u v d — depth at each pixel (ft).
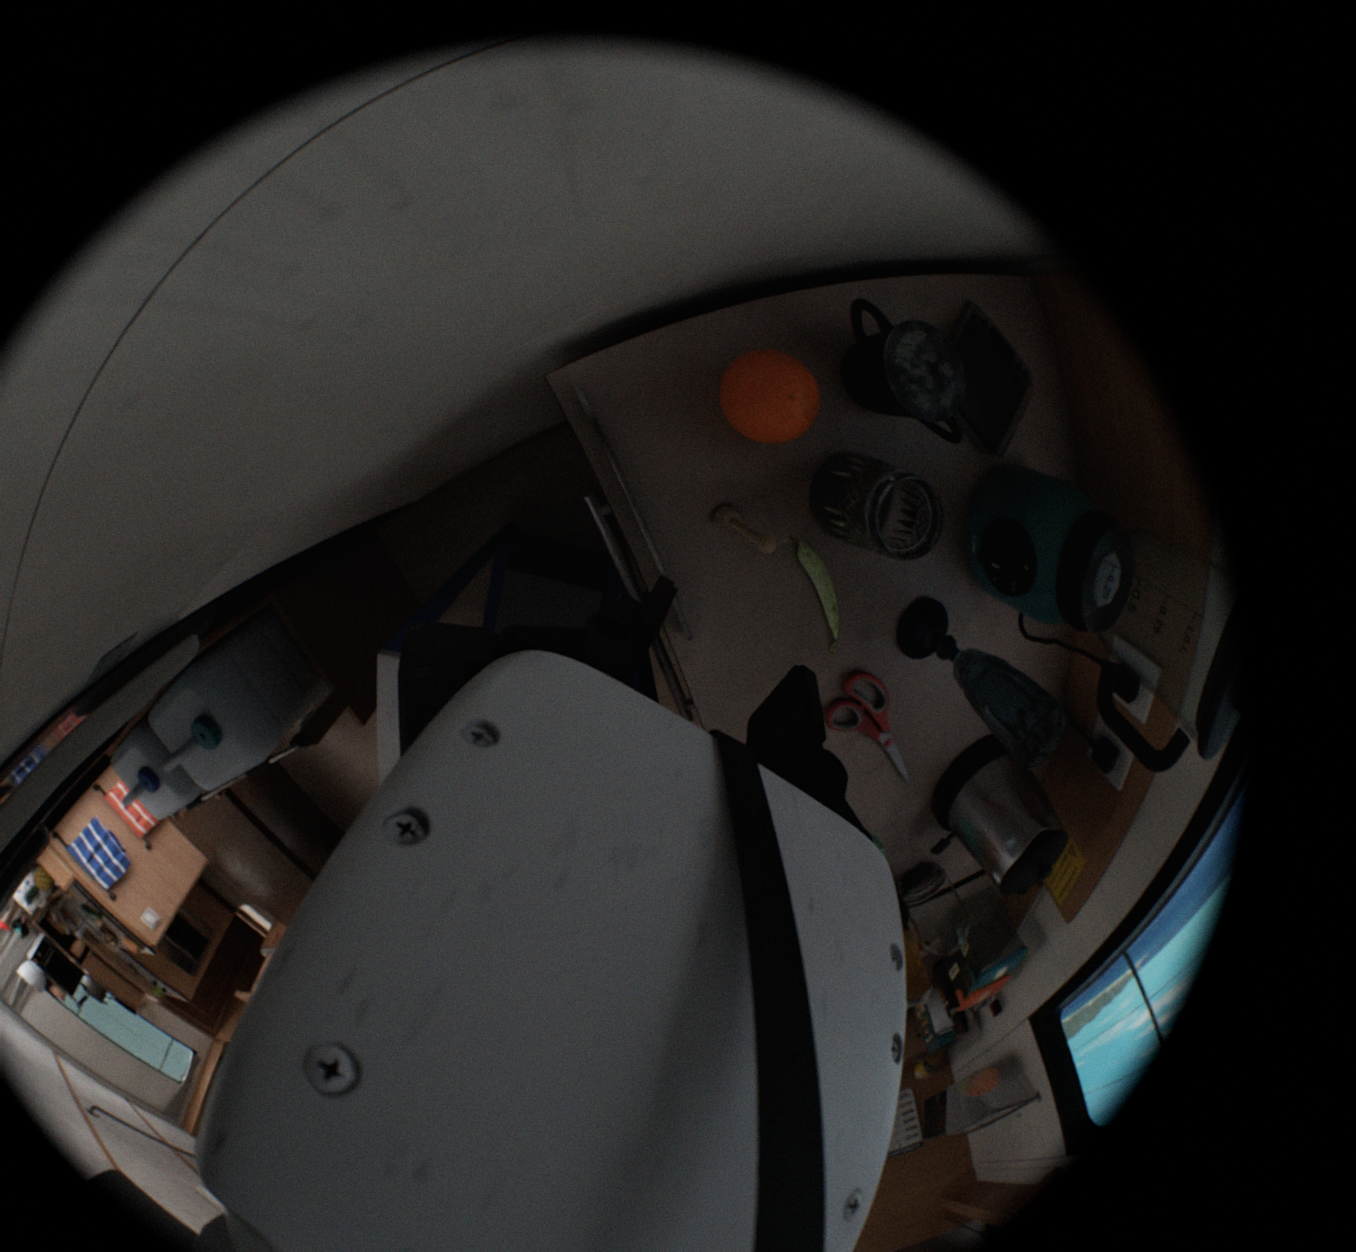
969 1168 1.872
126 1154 2.065
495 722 0.214
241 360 0.313
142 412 0.257
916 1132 2.706
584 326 0.868
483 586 4.351
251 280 0.203
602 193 0.295
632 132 0.181
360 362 0.516
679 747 0.251
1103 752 1.027
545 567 3.660
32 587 0.302
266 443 0.581
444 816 0.168
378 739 1.878
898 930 0.218
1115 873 1.028
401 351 0.559
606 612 3.920
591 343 1.070
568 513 3.923
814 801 0.276
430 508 3.937
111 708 0.918
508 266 0.425
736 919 0.173
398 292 0.372
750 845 0.200
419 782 0.178
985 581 1.053
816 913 0.195
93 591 0.498
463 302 0.486
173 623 1.279
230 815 4.466
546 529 4.016
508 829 0.172
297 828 5.868
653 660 4.685
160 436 0.323
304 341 0.363
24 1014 3.498
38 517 0.225
